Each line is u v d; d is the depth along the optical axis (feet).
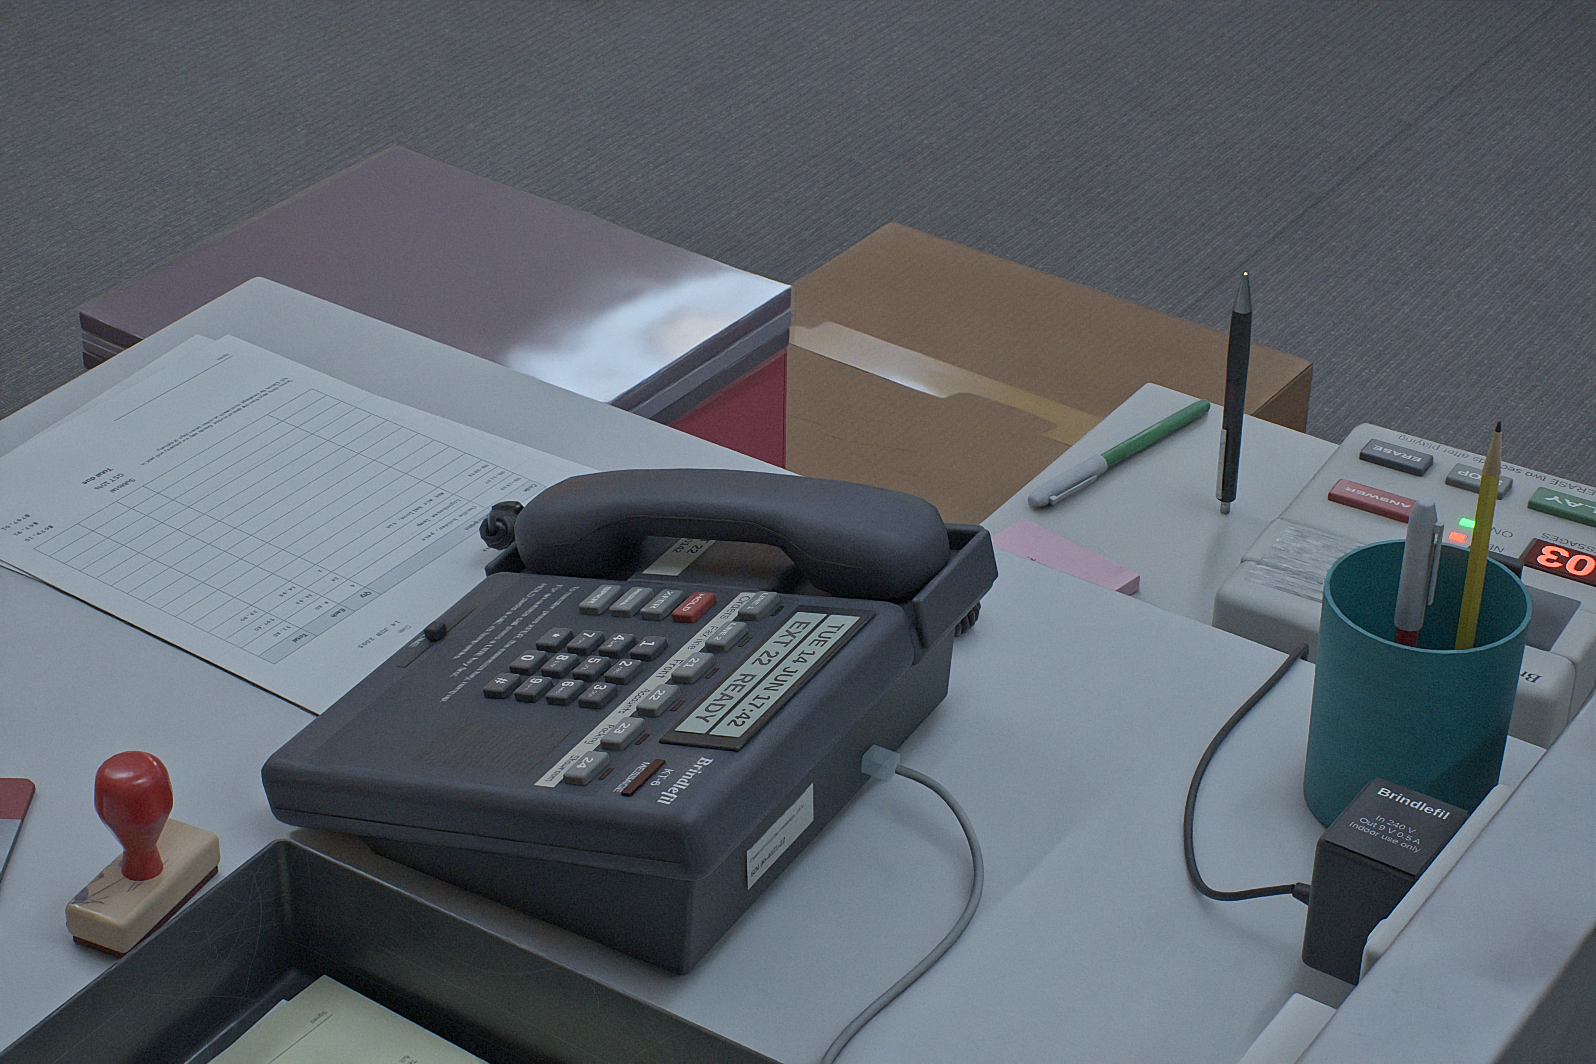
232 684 4.392
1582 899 3.553
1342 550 5.045
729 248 10.583
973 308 8.287
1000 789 4.215
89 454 4.887
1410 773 4.029
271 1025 3.720
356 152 11.153
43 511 4.747
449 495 4.802
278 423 4.973
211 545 4.676
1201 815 4.174
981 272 8.458
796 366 8.017
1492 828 3.659
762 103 11.541
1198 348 8.128
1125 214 10.835
